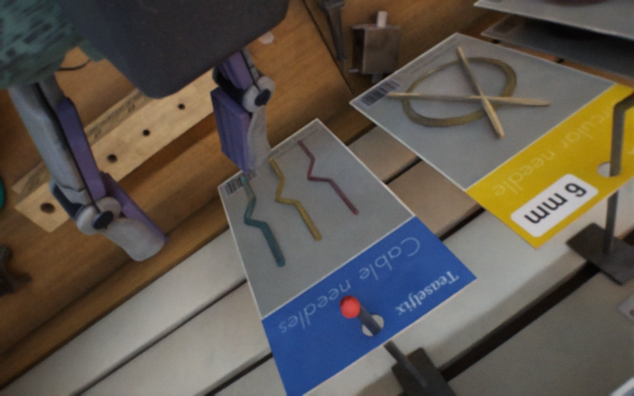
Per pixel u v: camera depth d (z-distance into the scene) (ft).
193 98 1.139
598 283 0.726
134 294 1.463
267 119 1.503
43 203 1.173
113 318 1.399
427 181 1.122
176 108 1.136
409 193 1.125
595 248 0.766
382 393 0.789
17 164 1.256
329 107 1.569
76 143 0.252
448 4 1.505
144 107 1.101
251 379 0.958
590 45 0.889
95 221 0.315
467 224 0.964
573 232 0.817
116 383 1.167
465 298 0.841
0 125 1.176
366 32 1.353
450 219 0.998
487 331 0.773
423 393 0.746
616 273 0.715
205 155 1.491
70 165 0.261
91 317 1.461
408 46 1.545
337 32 1.416
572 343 0.682
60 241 1.456
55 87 0.225
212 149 1.488
